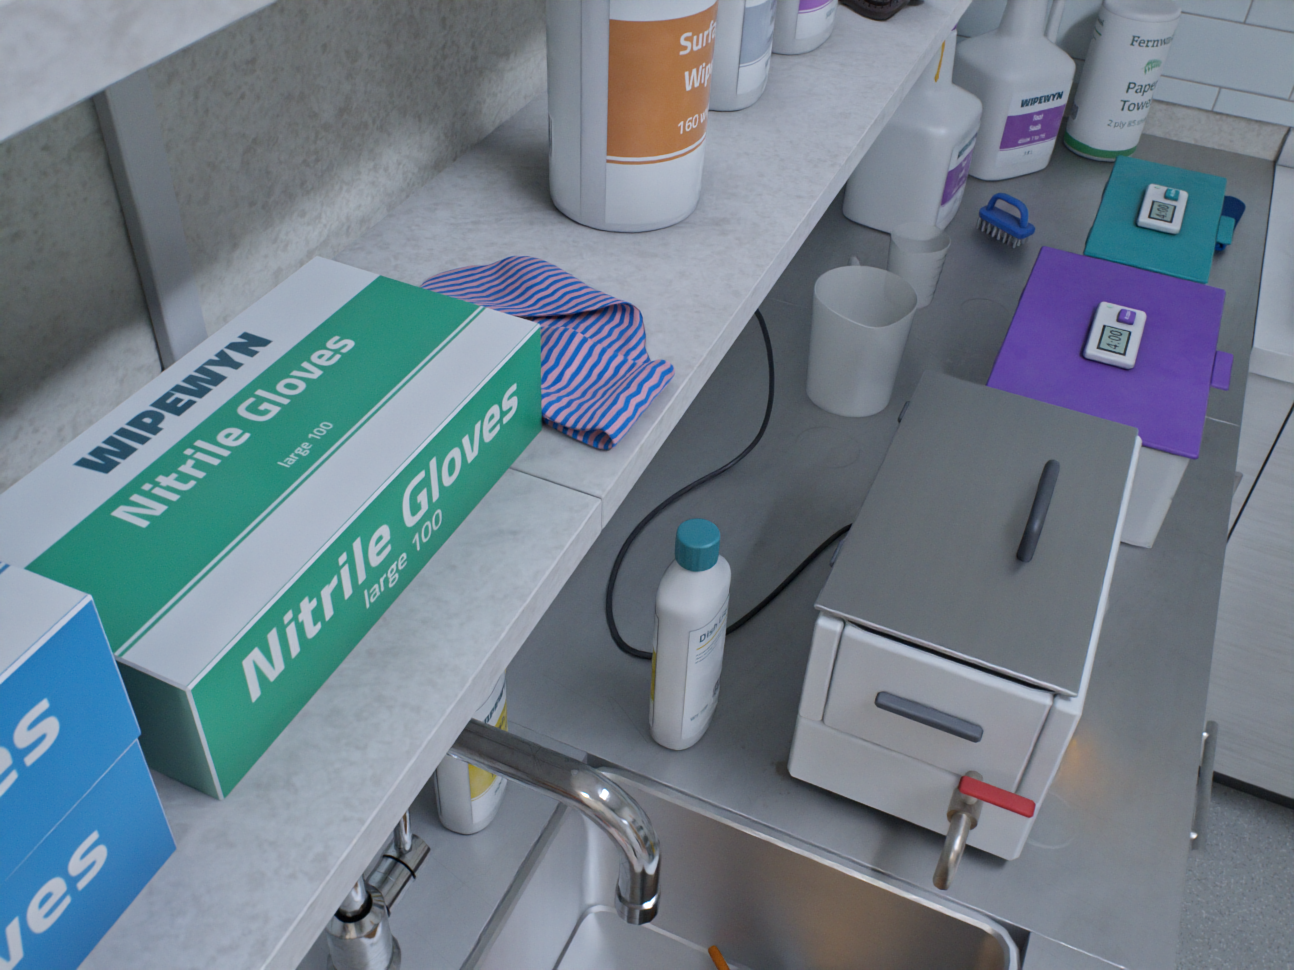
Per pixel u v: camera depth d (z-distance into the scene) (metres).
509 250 0.721
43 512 0.451
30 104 0.210
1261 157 1.988
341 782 0.442
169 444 0.482
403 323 0.552
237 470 0.473
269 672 0.435
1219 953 1.920
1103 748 1.089
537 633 1.160
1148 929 0.960
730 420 1.417
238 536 0.446
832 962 1.077
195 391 0.508
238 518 0.453
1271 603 1.802
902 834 1.014
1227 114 1.971
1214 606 1.226
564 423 0.589
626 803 0.640
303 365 0.525
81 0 0.213
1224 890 2.003
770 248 0.735
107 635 0.409
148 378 0.615
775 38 0.947
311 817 0.431
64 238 0.539
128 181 0.549
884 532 0.973
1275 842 2.076
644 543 1.258
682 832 1.053
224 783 0.431
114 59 0.224
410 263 0.705
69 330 0.558
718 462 1.359
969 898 0.973
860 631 0.907
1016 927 0.960
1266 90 1.920
